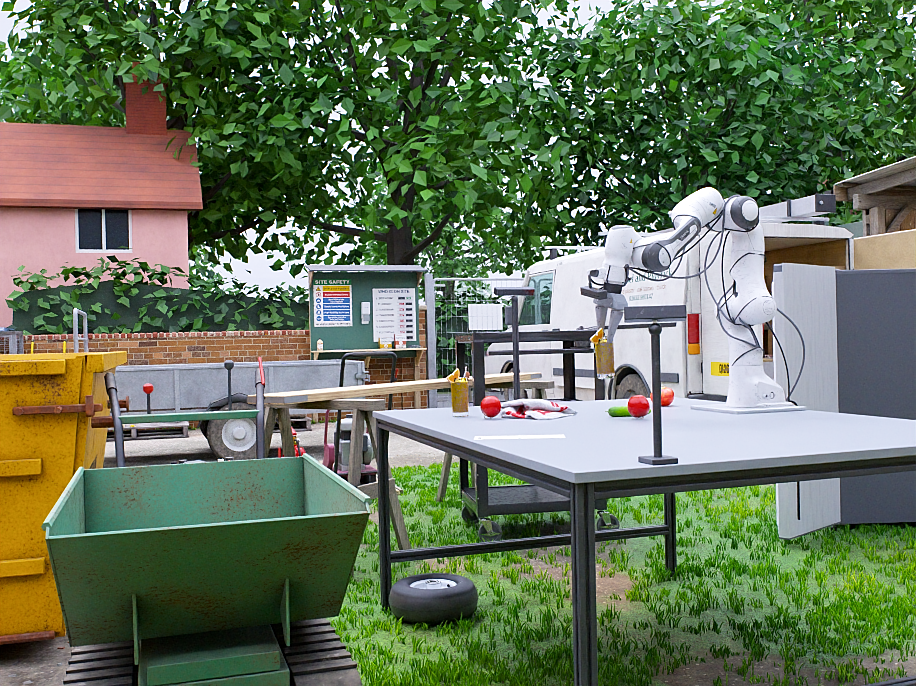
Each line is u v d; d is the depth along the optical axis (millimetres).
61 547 1675
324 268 11502
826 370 4488
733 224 3003
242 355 11557
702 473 1839
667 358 7833
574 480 1740
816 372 4419
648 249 2817
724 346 7248
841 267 8232
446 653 2928
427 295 12287
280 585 1999
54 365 2884
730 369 3081
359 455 4030
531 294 3602
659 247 2807
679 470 1811
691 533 4621
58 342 10854
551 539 3621
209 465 2551
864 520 4578
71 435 2926
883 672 2612
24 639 2855
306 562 1942
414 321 12084
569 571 3930
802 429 2405
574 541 1774
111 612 1919
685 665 2762
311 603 2107
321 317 11694
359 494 1910
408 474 6768
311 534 1852
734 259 3068
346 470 6051
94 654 2217
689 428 2509
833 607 3234
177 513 2522
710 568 3913
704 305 7517
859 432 2295
